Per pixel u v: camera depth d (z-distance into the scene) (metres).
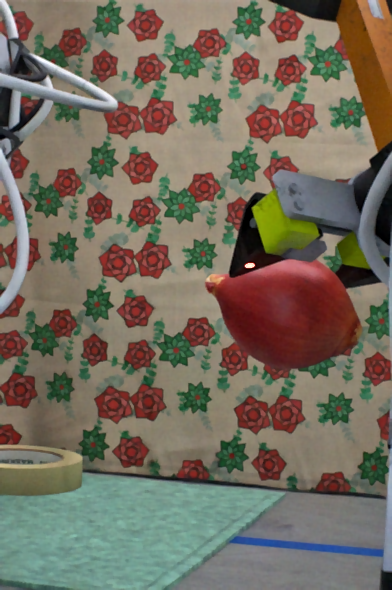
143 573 1.046
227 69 1.388
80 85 0.937
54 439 1.458
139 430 1.432
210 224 1.402
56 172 1.442
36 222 1.458
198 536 1.165
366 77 0.848
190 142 1.402
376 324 1.361
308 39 1.355
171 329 1.416
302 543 1.170
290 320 0.879
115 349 1.429
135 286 1.423
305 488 1.382
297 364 0.899
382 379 1.361
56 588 1.002
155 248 1.414
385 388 1.360
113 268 1.423
